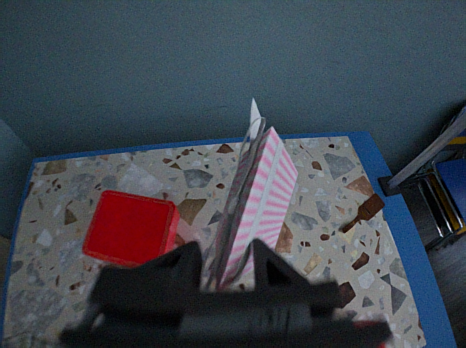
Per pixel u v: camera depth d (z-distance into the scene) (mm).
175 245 454
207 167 562
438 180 944
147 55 492
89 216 461
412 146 1137
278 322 60
